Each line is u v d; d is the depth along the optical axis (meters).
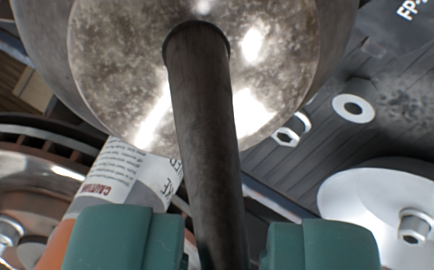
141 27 0.170
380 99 0.750
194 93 0.144
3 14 0.750
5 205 1.021
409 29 0.653
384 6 0.645
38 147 0.982
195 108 0.139
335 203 0.838
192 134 0.133
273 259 0.101
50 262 0.736
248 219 1.038
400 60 0.707
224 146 0.129
